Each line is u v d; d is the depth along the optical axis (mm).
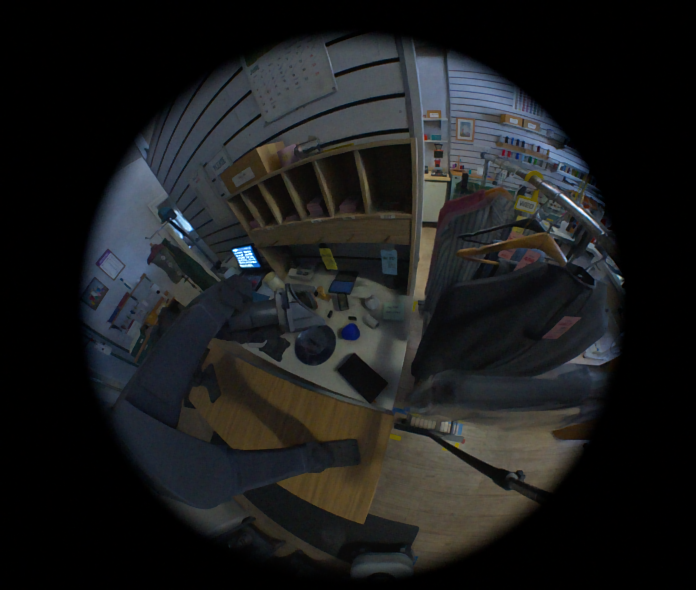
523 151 1011
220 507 519
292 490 279
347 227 450
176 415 81
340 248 753
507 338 264
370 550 406
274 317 309
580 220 95
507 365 357
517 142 953
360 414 390
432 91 964
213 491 60
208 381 497
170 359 104
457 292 272
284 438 378
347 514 227
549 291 157
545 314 186
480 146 1242
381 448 326
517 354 279
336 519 633
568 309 150
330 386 477
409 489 713
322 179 347
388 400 418
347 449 332
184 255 729
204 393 507
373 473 290
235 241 968
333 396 1138
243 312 276
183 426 1205
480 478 605
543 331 206
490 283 232
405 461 850
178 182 563
